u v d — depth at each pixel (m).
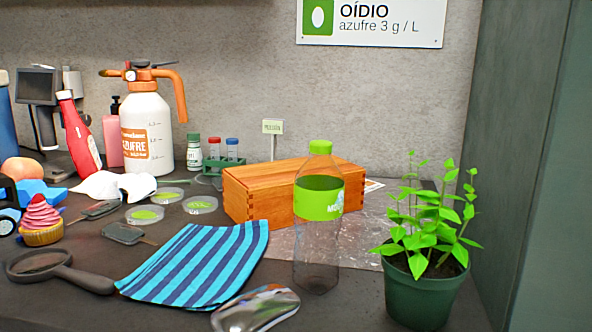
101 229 0.682
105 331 0.442
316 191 0.467
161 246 0.632
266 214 0.674
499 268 0.615
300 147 1.024
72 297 0.498
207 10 0.967
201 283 0.529
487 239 0.688
